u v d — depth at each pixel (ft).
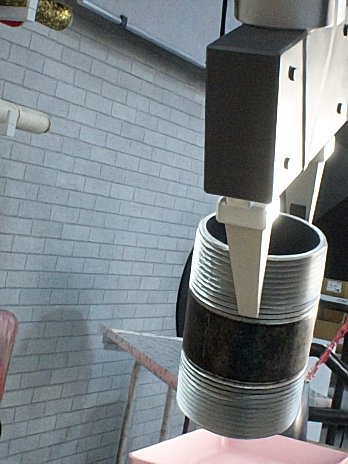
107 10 11.825
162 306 15.701
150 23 12.813
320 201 10.146
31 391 12.654
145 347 8.111
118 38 13.131
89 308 13.633
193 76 15.328
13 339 9.915
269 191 1.442
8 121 9.026
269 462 4.594
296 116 1.484
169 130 14.903
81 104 12.587
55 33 11.812
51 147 12.139
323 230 10.152
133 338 8.544
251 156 1.430
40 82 11.703
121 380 14.854
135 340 8.437
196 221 16.323
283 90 1.396
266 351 1.690
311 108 1.555
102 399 14.413
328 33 1.566
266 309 1.659
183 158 15.493
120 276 14.282
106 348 8.679
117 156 13.629
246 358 1.694
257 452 4.641
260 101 1.389
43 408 12.985
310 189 1.792
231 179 1.460
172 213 15.467
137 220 14.464
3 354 9.729
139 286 14.871
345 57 1.700
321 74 1.573
